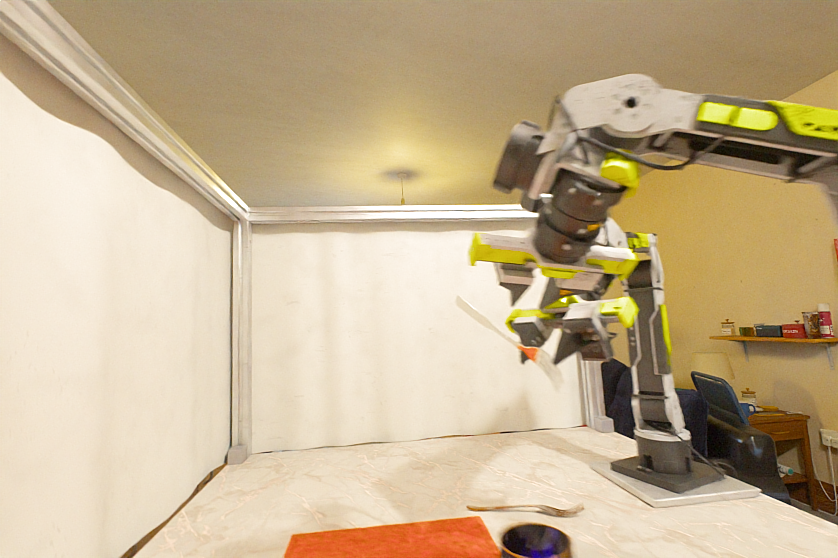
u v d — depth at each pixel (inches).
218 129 105.51
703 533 23.81
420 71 85.32
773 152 15.21
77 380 20.26
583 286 18.56
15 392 17.32
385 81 88.23
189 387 33.40
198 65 80.16
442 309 48.75
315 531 26.19
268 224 47.16
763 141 13.45
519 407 47.91
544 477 33.37
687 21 74.32
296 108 97.28
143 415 27.06
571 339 19.97
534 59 83.13
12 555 16.93
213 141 111.93
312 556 23.01
